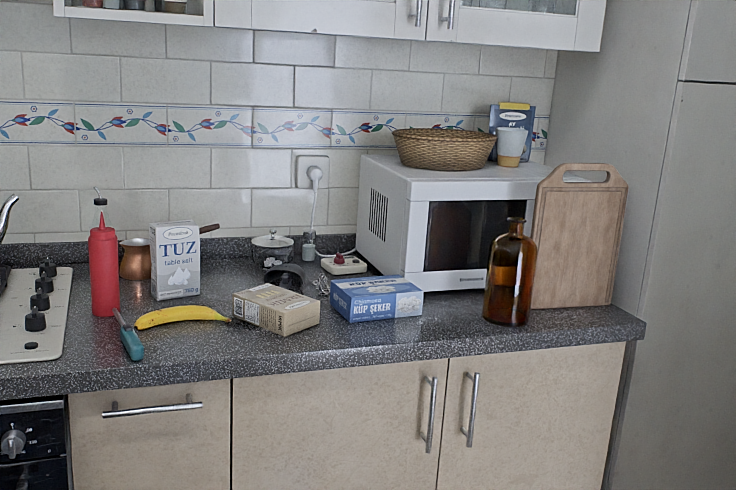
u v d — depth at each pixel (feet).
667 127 5.338
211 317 4.718
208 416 4.410
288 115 5.964
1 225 4.992
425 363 4.822
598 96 6.081
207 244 5.993
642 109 5.583
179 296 5.090
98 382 3.989
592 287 5.413
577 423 5.425
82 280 5.322
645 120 5.556
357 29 4.862
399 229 5.370
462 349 4.729
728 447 6.461
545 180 5.036
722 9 5.114
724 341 6.064
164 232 4.903
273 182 6.083
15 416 3.885
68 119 5.427
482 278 5.534
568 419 5.384
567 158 6.530
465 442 5.124
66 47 5.286
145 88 5.543
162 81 5.569
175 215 5.892
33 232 5.574
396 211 5.413
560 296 5.350
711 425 6.305
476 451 5.180
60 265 5.617
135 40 5.425
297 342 4.485
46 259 5.281
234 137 5.870
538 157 6.865
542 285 5.274
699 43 5.132
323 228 6.350
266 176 6.049
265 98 5.863
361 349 4.478
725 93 5.333
